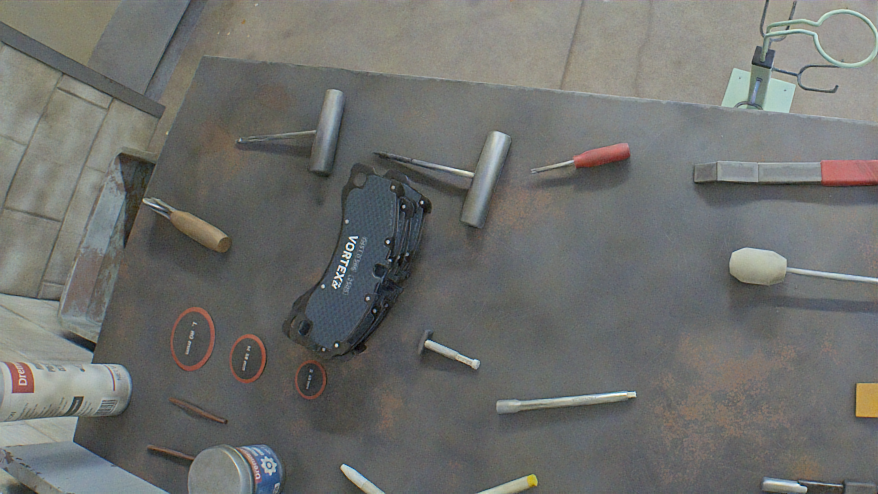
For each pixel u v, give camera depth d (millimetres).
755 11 1715
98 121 1295
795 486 459
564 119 618
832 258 560
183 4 1700
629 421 493
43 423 499
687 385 508
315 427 472
